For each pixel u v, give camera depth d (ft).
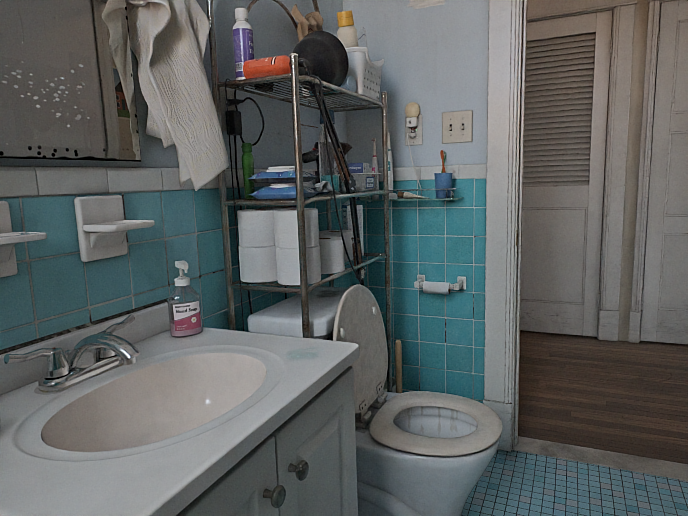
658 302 10.656
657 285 10.608
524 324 11.791
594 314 11.168
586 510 5.567
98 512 1.767
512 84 6.078
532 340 11.227
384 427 4.665
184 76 3.700
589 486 5.985
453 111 6.466
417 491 4.514
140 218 3.740
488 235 6.465
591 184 10.803
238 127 4.633
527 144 11.191
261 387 2.803
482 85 6.283
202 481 1.985
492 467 6.424
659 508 5.570
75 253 3.271
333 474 3.206
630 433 7.156
